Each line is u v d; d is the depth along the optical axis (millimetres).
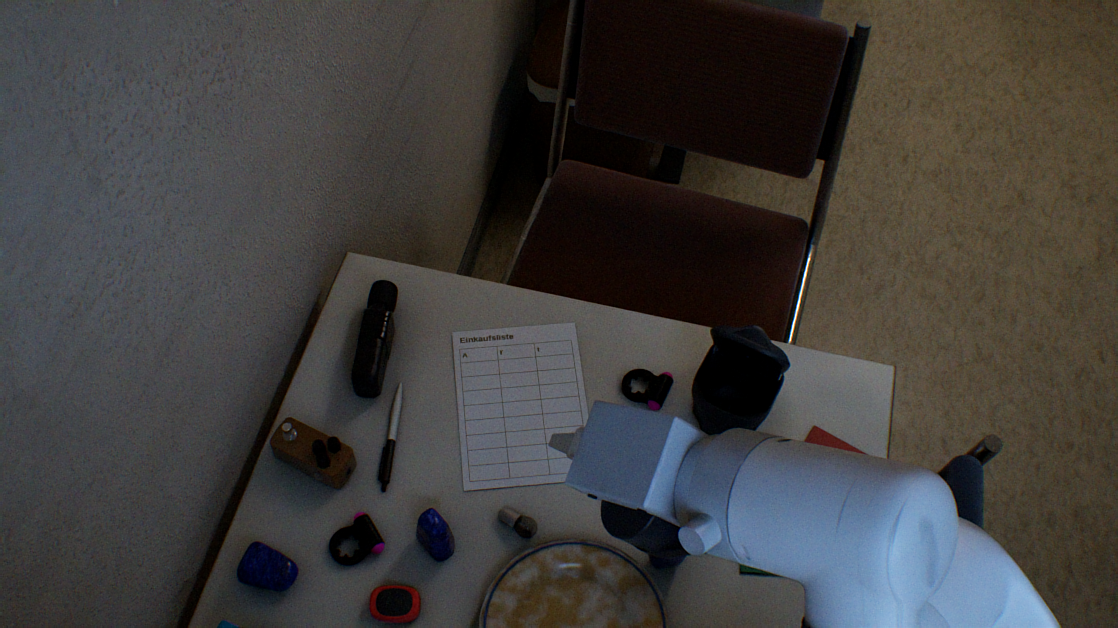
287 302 1376
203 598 1195
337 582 1209
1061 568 2001
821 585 588
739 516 618
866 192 2505
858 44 1605
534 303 1419
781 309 1740
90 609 1018
